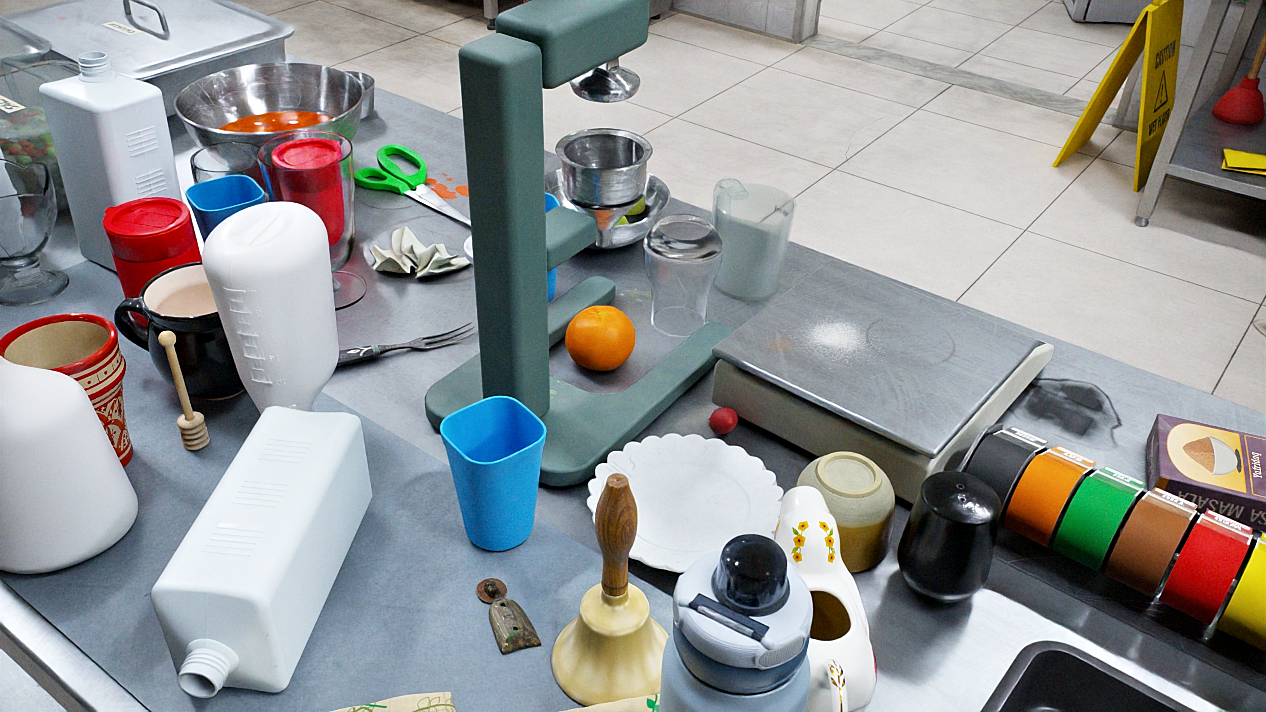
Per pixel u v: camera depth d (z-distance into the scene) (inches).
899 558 30.04
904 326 36.49
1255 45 128.61
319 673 27.63
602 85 31.60
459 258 44.37
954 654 28.79
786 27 165.00
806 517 27.88
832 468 31.13
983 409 34.12
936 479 29.13
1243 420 37.19
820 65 157.95
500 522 30.10
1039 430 36.47
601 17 29.38
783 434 35.10
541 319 32.64
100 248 42.51
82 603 29.34
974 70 157.51
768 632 18.99
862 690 25.93
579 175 32.97
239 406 36.24
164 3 60.59
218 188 41.48
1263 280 111.58
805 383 33.77
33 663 28.24
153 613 29.10
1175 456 33.67
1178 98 111.85
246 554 25.92
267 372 31.47
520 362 32.60
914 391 33.58
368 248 45.10
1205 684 28.28
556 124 139.06
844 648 25.93
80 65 39.44
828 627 29.13
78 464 28.76
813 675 25.61
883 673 28.22
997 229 119.16
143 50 54.84
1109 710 26.57
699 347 38.40
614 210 33.61
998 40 167.85
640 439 35.57
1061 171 131.18
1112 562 29.49
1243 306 107.50
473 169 29.49
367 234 46.04
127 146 39.85
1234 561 28.14
